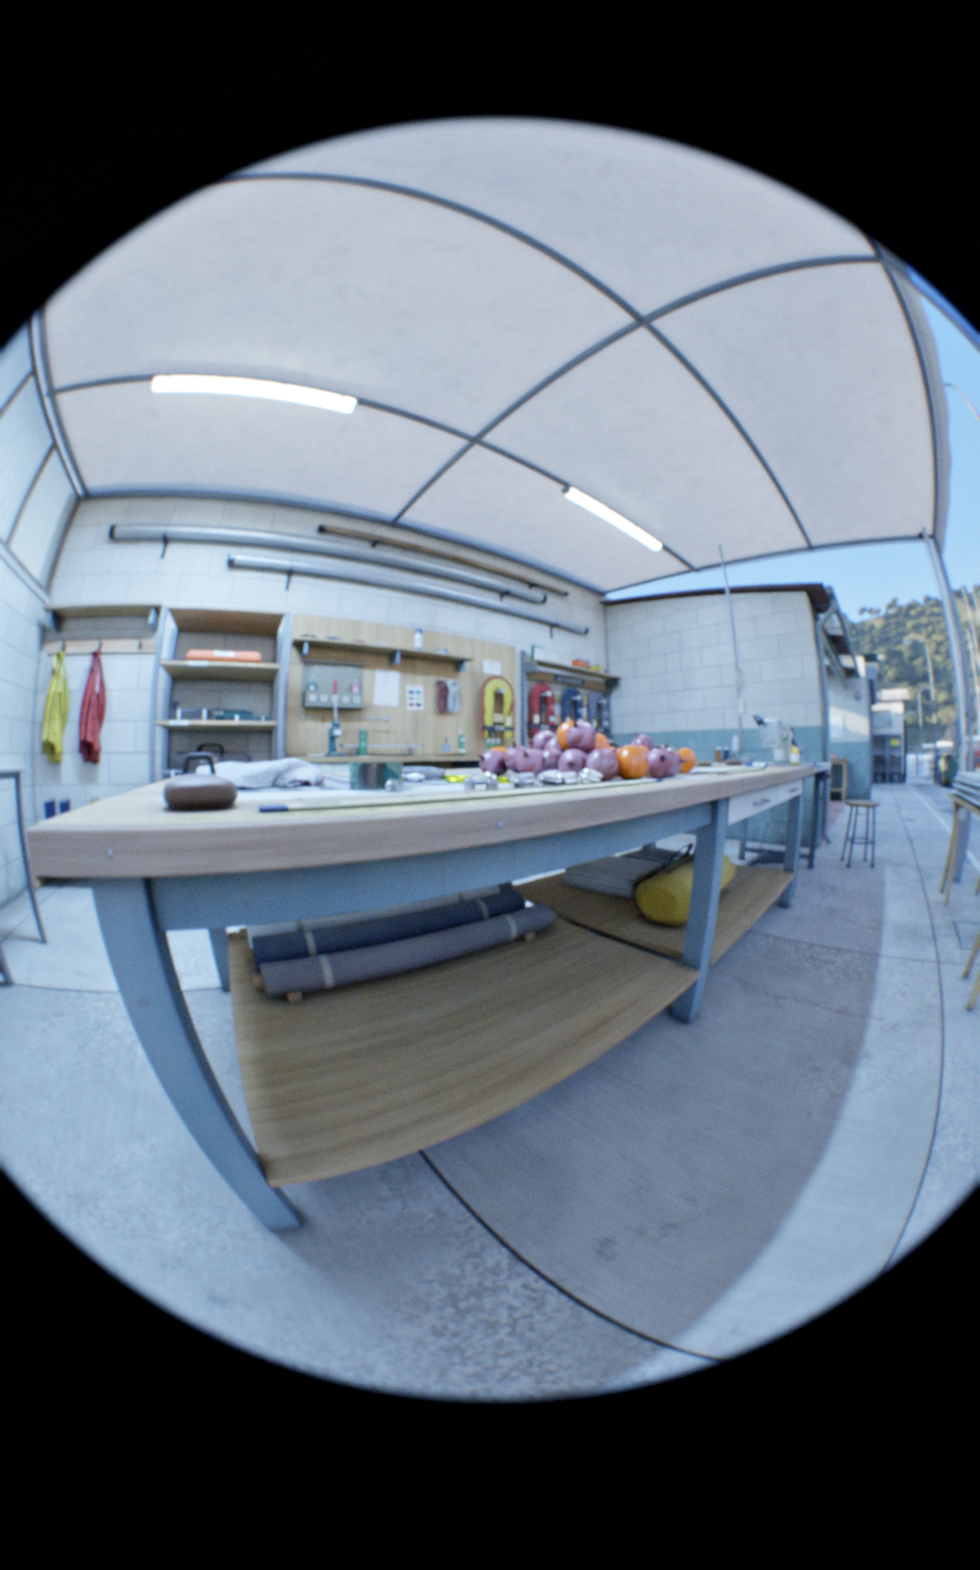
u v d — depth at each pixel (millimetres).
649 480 2332
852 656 4232
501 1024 828
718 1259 183
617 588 4640
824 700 2846
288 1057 620
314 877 418
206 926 338
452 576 3468
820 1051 673
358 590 3048
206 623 2150
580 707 4488
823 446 1367
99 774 1857
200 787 364
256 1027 695
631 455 2076
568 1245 311
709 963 1039
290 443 1842
